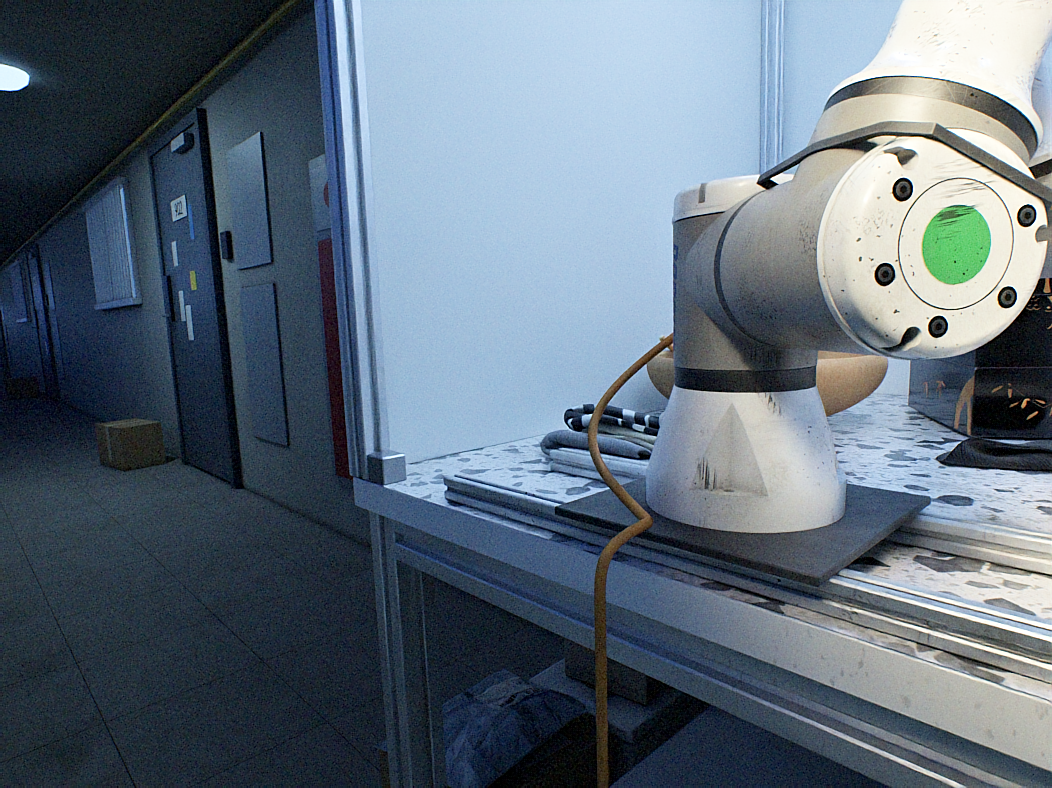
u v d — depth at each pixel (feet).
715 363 1.293
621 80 2.946
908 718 1.000
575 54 2.735
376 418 2.144
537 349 2.729
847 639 1.022
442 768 2.330
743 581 1.191
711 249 1.203
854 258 0.808
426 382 2.366
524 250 2.633
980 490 1.748
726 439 1.290
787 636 1.098
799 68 3.695
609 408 2.362
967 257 0.820
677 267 1.359
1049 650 0.862
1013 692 0.865
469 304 2.468
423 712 2.294
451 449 2.469
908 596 0.997
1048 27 0.879
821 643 1.055
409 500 1.942
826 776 3.292
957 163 0.802
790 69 3.733
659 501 1.382
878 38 3.383
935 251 0.814
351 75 1.988
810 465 1.255
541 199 2.673
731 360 1.274
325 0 1.952
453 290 2.412
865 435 2.519
